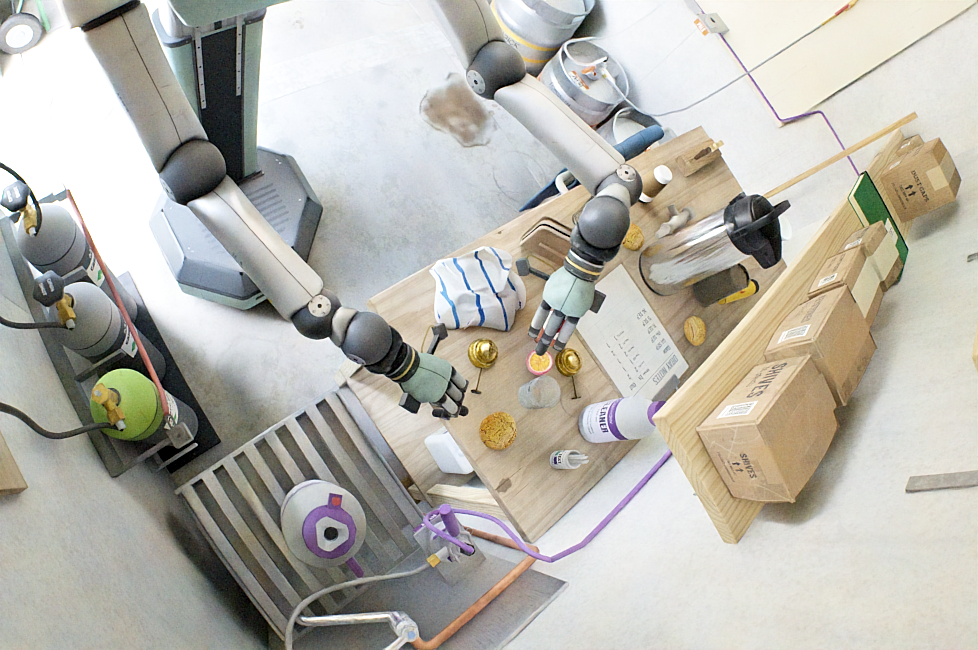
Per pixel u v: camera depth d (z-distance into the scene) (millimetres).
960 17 1070
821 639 361
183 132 600
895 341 716
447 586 932
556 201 1140
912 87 1321
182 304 1537
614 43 2167
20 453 512
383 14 2164
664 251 1112
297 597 1080
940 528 365
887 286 733
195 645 700
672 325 1197
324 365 1695
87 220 1446
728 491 547
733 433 502
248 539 1070
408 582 1057
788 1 1481
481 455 922
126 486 903
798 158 1805
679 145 1393
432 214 2008
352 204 1878
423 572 1066
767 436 473
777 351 605
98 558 572
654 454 973
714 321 1266
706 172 1416
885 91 1405
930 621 293
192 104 1001
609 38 2171
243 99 1109
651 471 882
